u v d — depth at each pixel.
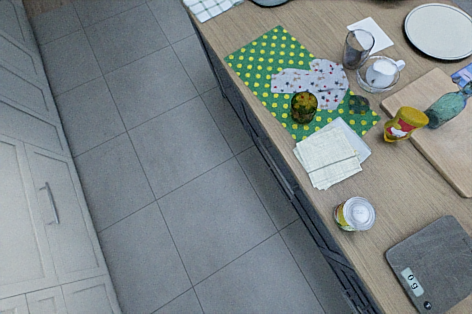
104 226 1.504
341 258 0.828
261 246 1.451
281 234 1.473
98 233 1.490
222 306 1.344
